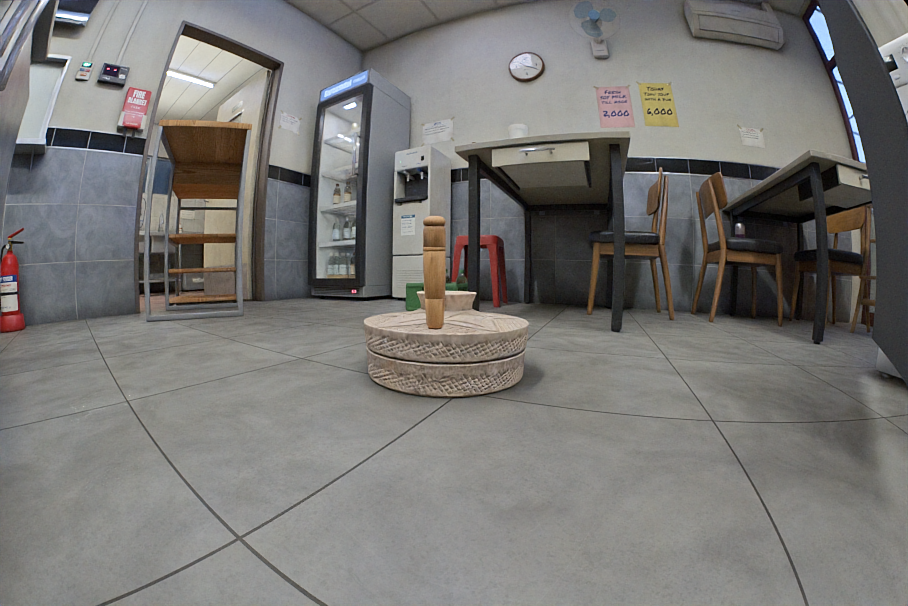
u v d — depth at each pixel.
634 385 0.529
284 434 0.354
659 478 0.251
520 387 0.550
